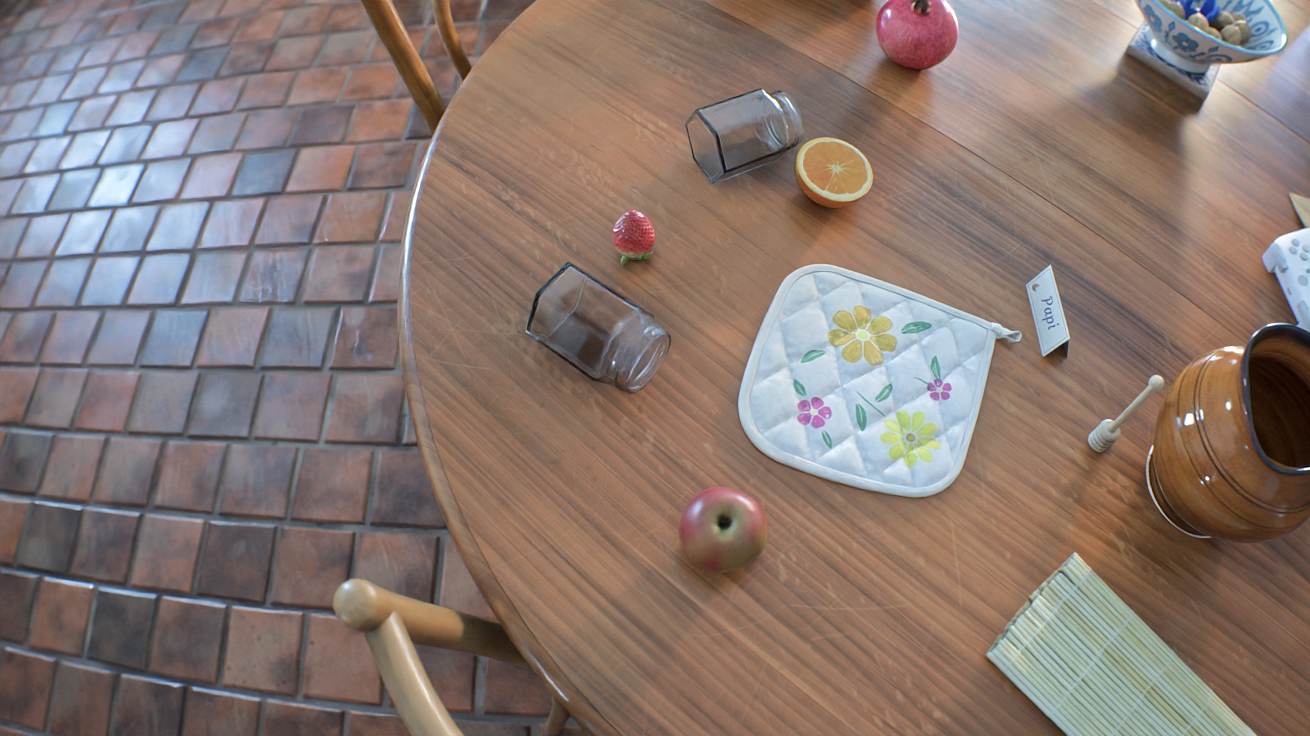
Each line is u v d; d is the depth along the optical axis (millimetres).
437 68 2016
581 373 668
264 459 1422
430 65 2023
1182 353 689
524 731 1188
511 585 572
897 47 848
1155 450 573
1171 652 532
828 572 581
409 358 676
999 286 724
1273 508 480
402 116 1918
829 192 732
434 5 903
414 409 653
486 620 618
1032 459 631
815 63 886
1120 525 598
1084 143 837
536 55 886
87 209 1772
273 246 1702
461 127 821
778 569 583
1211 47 802
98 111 1976
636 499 610
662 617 562
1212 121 879
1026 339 693
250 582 1292
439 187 775
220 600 1275
